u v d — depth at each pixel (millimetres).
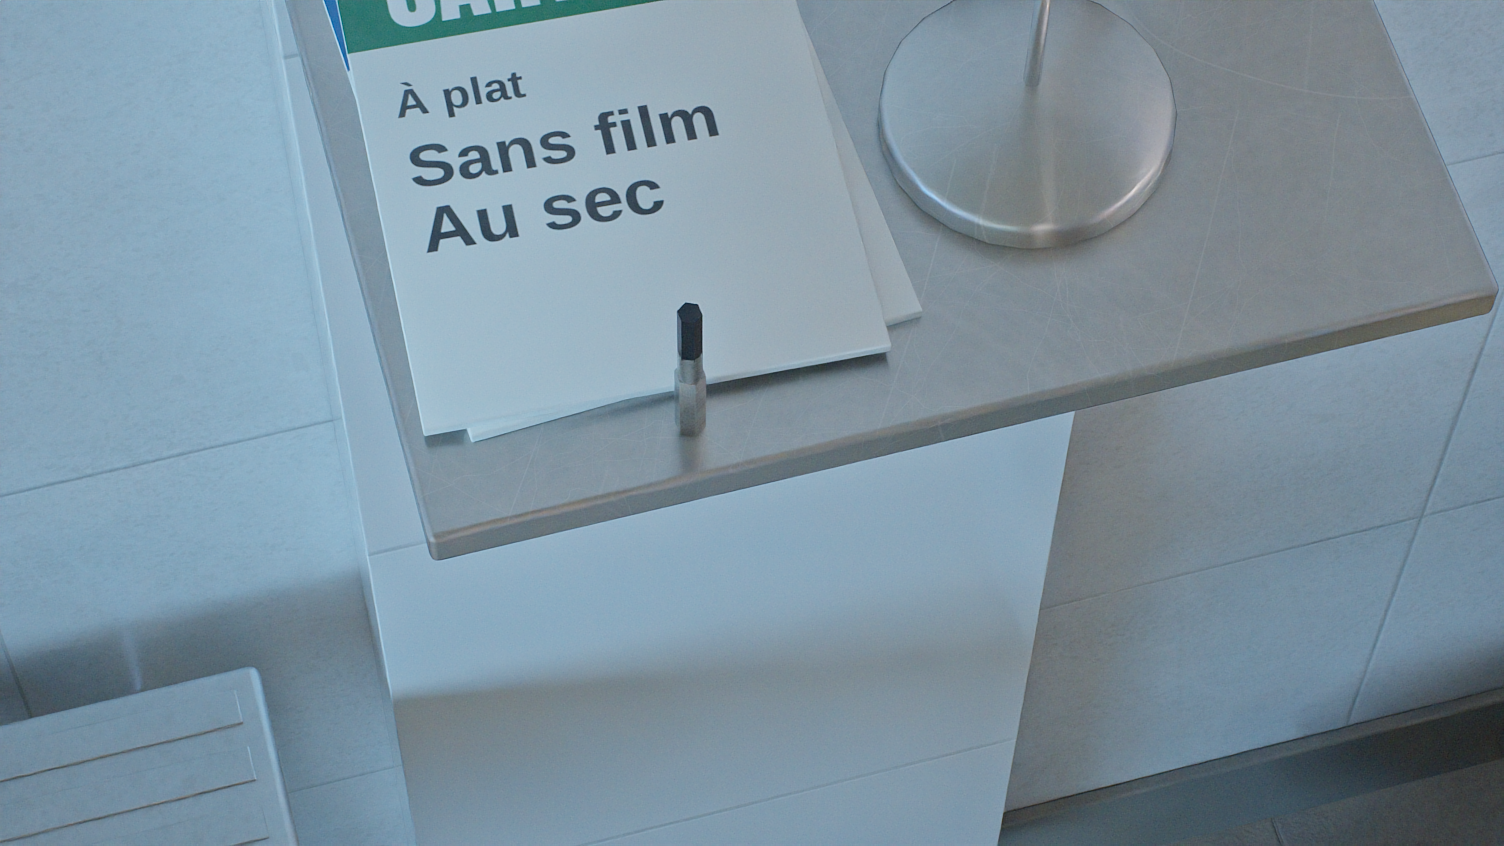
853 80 904
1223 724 1788
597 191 880
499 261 870
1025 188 875
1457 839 1890
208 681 1374
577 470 849
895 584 1422
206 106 1132
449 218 875
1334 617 1712
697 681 1449
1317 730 1828
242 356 1260
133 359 1243
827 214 878
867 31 911
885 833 1638
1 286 1185
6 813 1345
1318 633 1723
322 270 1123
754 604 1403
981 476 1363
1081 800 1811
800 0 915
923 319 871
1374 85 906
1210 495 1563
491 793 1486
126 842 1340
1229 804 1860
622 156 885
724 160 885
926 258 879
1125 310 873
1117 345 868
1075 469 1507
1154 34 912
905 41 899
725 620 1408
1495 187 1399
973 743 1577
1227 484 1559
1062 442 1357
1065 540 1562
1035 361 866
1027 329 870
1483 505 1649
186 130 1140
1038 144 877
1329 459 1565
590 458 851
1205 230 884
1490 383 1544
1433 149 897
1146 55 897
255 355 1262
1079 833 1838
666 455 852
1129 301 874
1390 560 1673
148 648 1423
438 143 886
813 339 861
